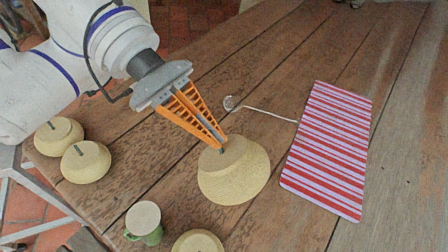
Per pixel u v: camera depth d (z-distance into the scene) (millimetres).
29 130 344
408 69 1137
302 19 1355
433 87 1065
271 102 900
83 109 788
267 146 769
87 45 310
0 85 312
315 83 994
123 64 322
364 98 966
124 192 629
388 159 786
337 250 591
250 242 583
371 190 707
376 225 642
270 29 1246
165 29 2558
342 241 606
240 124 816
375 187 715
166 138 750
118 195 622
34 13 2052
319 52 1154
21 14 2240
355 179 721
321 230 619
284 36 1216
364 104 942
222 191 333
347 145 802
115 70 330
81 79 392
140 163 686
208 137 339
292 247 585
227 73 982
